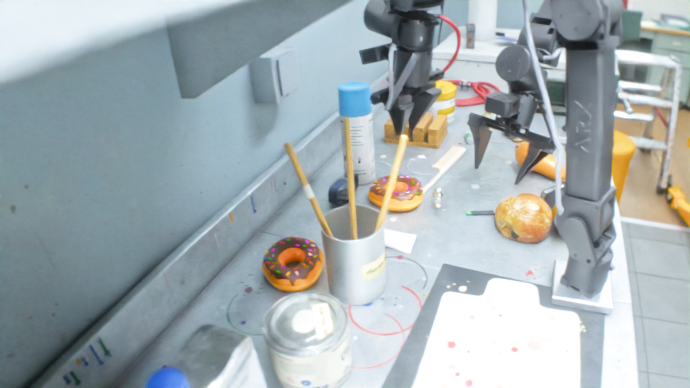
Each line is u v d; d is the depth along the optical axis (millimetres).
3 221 384
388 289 651
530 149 721
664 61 2290
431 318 591
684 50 3336
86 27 91
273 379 524
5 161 378
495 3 1626
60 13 84
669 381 1376
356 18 1105
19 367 410
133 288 551
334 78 1046
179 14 118
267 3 475
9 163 383
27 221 411
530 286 614
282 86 744
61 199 448
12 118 378
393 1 633
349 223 653
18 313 408
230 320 613
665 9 3747
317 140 952
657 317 1643
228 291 666
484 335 546
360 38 1149
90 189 485
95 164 486
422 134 1037
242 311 628
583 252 537
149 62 536
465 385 484
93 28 93
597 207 509
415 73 668
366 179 909
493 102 687
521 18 1921
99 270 511
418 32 627
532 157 729
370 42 1217
